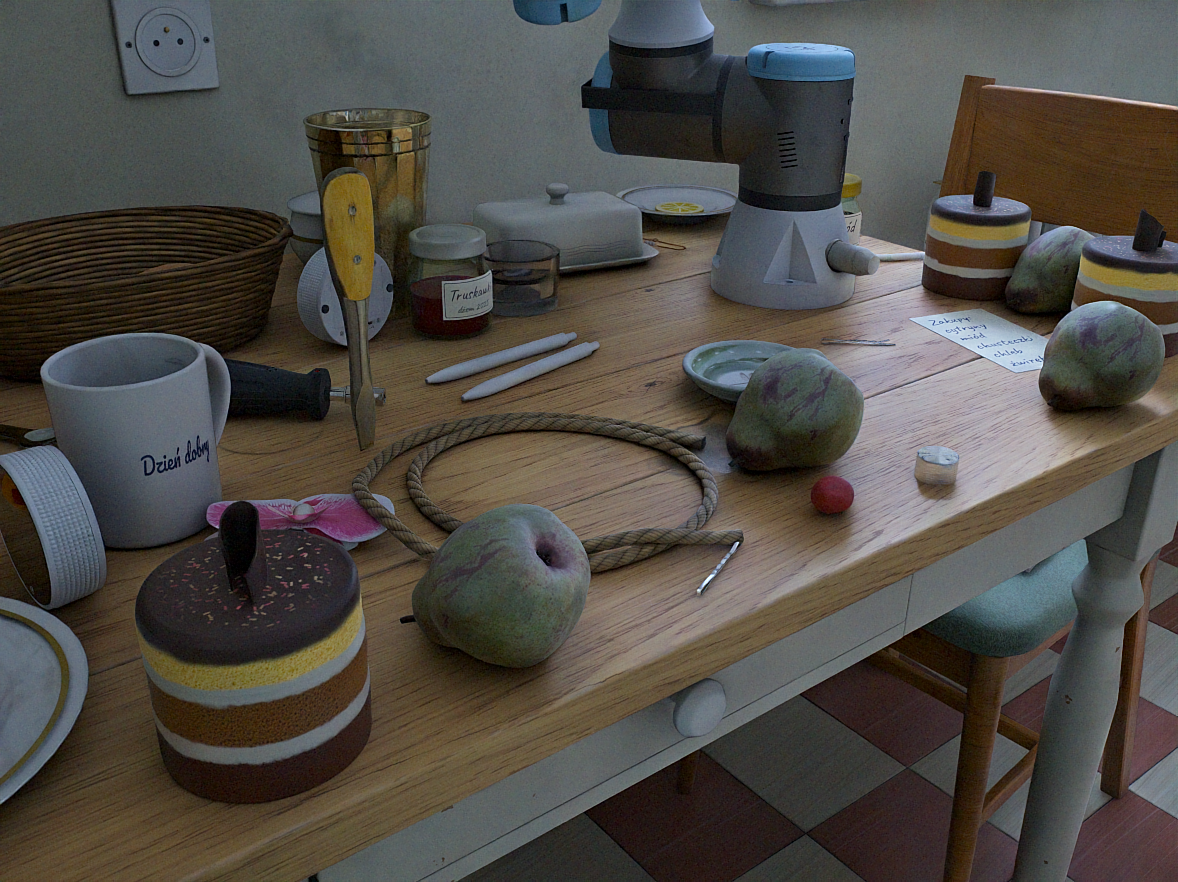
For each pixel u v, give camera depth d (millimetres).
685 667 546
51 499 523
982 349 894
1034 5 1747
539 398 801
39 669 489
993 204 1009
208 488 624
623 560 596
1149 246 875
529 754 498
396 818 461
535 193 1301
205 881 413
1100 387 764
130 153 1017
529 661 501
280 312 961
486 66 1205
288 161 1109
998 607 1090
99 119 991
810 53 913
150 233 952
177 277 797
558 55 1255
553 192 1061
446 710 493
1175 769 1560
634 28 942
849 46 1531
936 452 692
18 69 940
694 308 979
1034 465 712
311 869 443
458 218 1250
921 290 1030
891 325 944
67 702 466
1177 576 2007
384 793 452
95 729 480
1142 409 792
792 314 967
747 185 975
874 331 931
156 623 420
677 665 541
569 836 1439
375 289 886
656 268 1084
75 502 528
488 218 1047
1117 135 1275
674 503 664
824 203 964
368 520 618
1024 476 699
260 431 747
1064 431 758
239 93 1057
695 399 801
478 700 499
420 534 629
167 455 593
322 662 431
